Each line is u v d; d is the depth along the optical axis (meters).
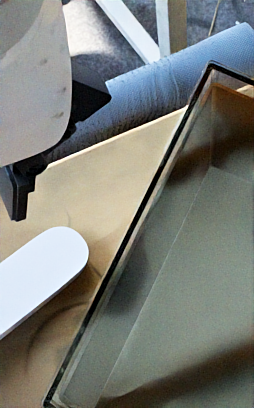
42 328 0.687
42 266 0.671
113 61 1.669
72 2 1.702
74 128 0.464
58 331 0.686
